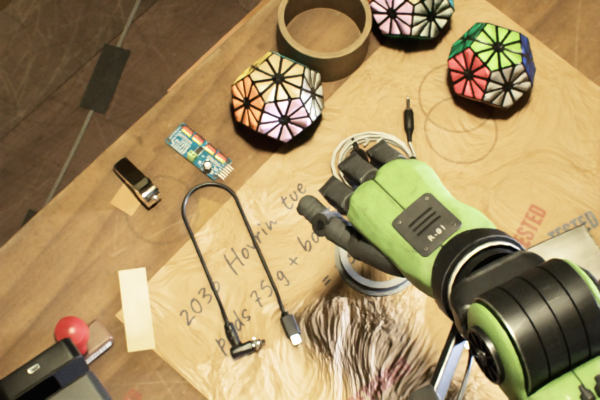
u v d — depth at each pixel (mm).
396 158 896
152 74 2181
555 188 1187
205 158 1183
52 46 2195
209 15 2229
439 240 837
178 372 1107
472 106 1216
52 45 2196
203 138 1185
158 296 1133
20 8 2222
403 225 856
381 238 865
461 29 1247
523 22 1254
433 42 1241
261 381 1107
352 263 1151
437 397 793
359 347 1122
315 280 1144
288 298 1137
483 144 1201
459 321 792
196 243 1150
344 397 1104
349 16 1246
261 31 1239
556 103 1220
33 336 1115
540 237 1167
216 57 1226
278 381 1108
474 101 1218
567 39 1249
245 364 1112
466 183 1185
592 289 747
